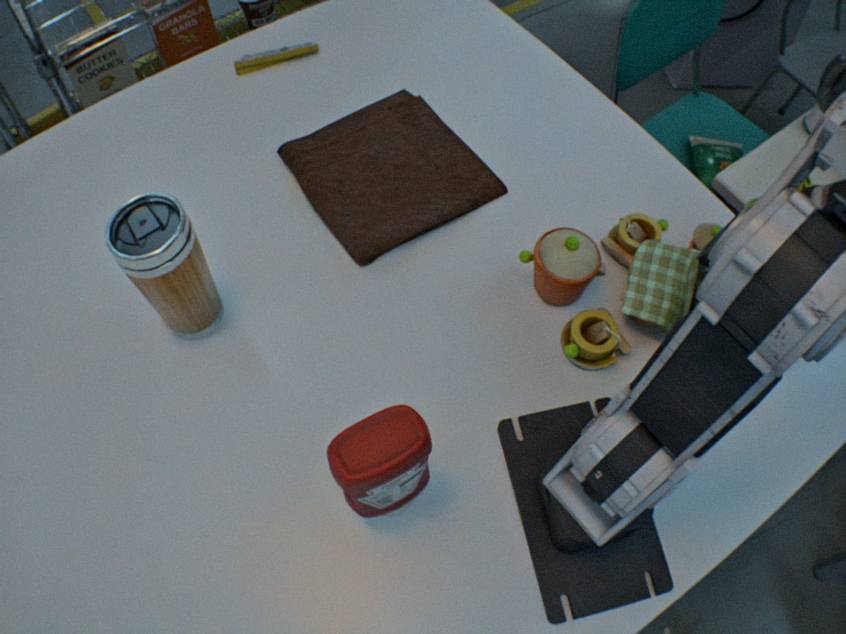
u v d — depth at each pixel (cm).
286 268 77.9
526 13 240.8
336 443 50.2
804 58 164.3
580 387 70.0
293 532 63.0
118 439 67.7
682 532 62.1
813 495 149.4
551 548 60.8
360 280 76.9
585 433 51.3
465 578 60.7
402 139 85.5
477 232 80.0
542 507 62.7
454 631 58.3
